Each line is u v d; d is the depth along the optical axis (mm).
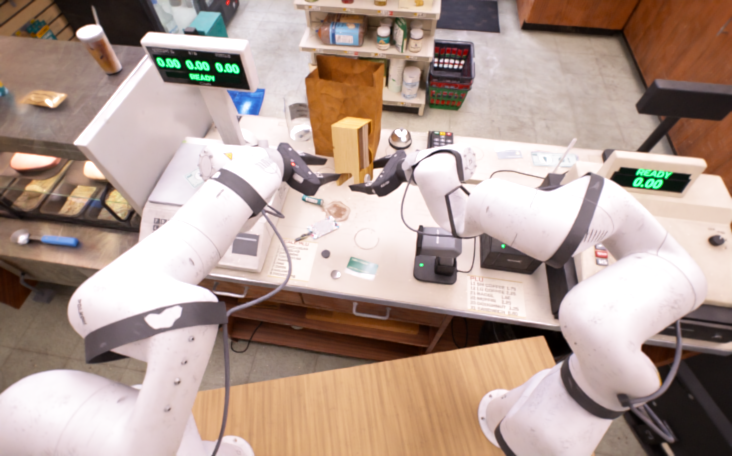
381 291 989
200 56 873
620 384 383
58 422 324
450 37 3312
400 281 1004
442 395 880
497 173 1213
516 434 534
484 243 1003
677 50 2466
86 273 1681
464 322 1748
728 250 870
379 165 912
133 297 350
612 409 455
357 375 908
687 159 850
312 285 1002
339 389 891
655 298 387
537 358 924
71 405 334
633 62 3066
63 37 2640
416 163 730
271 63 3132
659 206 901
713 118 1003
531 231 441
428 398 877
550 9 3118
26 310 1938
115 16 2498
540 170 1218
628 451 1553
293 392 889
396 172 805
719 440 1281
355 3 2204
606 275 418
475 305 963
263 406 873
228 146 614
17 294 1922
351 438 834
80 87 983
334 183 1200
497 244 939
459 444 824
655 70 2662
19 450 324
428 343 1362
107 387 358
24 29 2366
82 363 1784
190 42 862
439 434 836
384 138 1312
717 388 1273
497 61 3100
